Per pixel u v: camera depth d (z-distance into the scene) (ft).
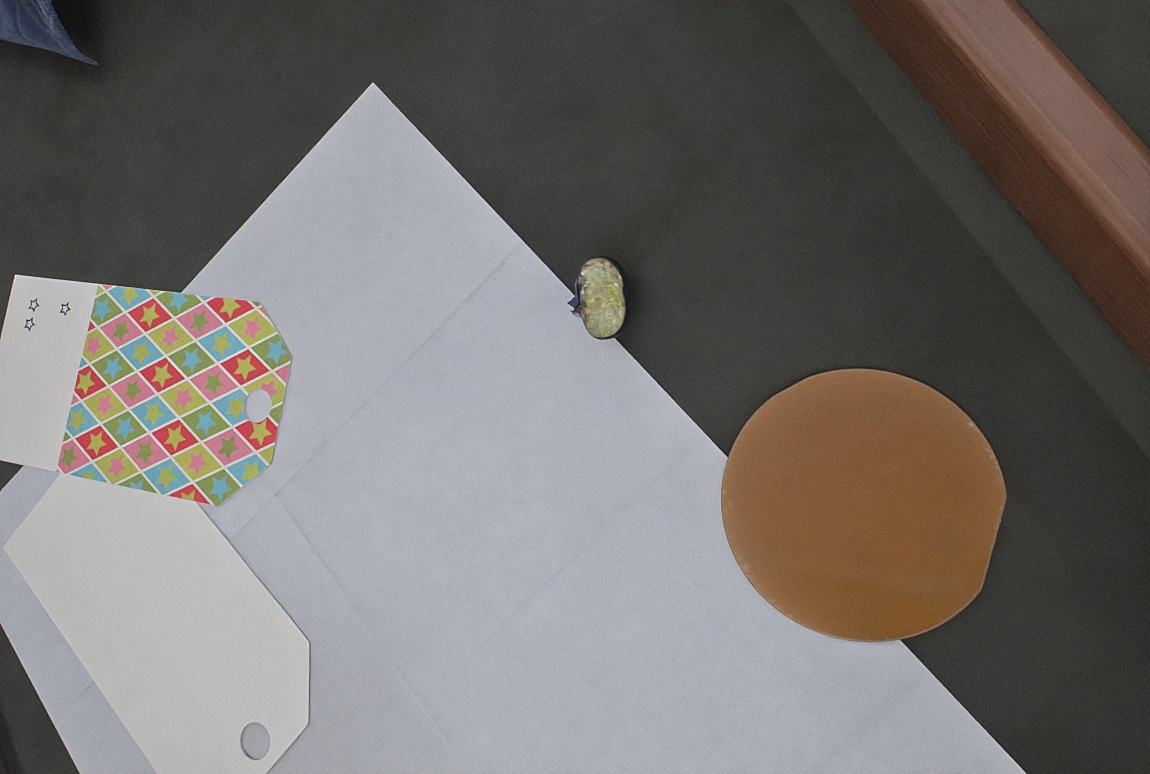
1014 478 0.478
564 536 0.554
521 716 0.546
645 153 0.576
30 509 0.702
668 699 0.518
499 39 0.625
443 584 0.576
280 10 0.695
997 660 0.468
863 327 0.515
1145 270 0.397
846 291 0.522
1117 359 0.470
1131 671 0.448
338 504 0.610
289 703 0.598
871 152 0.528
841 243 0.527
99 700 0.653
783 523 0.507
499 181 0.609
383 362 0.615
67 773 0.656
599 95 0.593
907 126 0.524
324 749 0.587
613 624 0.535
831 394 0.511
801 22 0.554
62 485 0.692
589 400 0.561
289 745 0.593
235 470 0.640
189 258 0.689
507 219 0.602
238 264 0.669
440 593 0.576
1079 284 0.471
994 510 0.475
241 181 0.683
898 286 0.512
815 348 0.523
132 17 0.748
